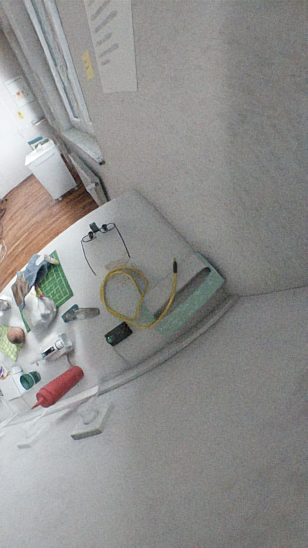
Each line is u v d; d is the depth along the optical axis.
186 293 0.344
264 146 0.081
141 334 0.363
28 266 0.396
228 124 0.092
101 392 0.264
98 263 0.414
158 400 0.155
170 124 0.152
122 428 0.117
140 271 0.407
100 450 0.080
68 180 1.404
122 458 0.065
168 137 0.182
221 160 0.145
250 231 0.192
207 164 0.172
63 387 0.216
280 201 0.112
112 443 0.090
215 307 0.377
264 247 0.181
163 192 0.352
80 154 0.898
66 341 0.331
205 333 0.298
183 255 0.420
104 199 1.053
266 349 0.115
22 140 1.202
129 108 0.169
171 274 0.333
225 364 0.149
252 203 0.154
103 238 0.436
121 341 0.357
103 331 0.364
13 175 1.651
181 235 0.439
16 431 0.141
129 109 0.172
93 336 0.359
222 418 0.073
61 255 0.423
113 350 0.345
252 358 0.121
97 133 0.368
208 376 0.149
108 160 0.500
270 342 0.118
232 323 0.244
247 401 0.074
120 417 0.145
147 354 0.348
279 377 0.070
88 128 0.579
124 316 0.366
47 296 0.383
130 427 0.115
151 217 0.455
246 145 0.098
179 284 0.323
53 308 0.366
